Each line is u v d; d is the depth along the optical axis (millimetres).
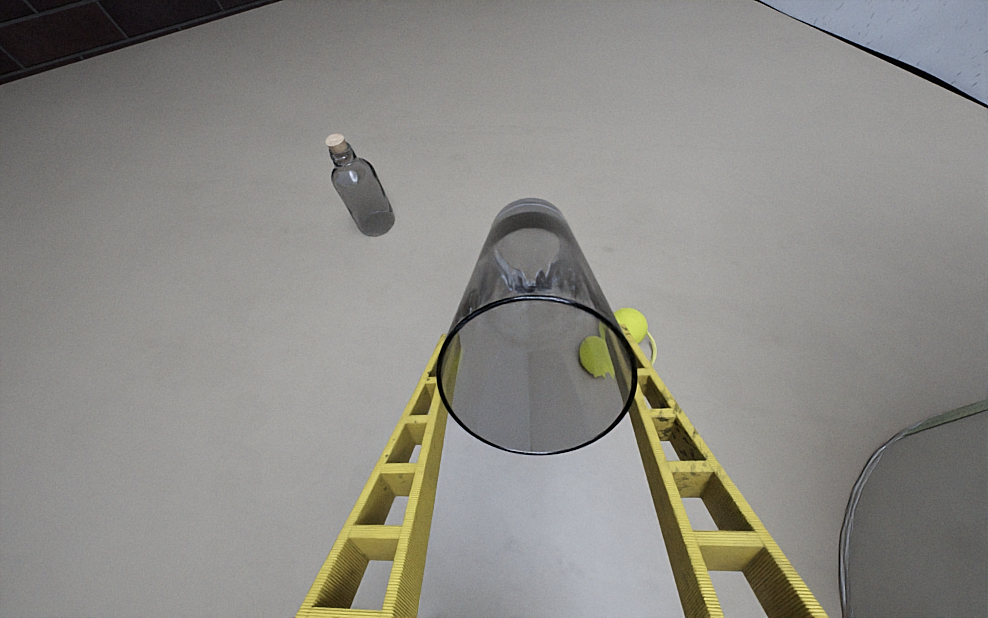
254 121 488
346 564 65
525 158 407
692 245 331
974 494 156
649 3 555
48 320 350
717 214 346
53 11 733
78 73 600
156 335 331
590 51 503
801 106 411
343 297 335
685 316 297
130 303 352
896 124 384
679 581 60
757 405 259
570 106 446
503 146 420
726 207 349
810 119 399
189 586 234
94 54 804
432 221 372
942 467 179
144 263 377
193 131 488
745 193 355
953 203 329
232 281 355
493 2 600
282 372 303
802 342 278
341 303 332
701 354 280
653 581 215
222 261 369
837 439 244
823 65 444
